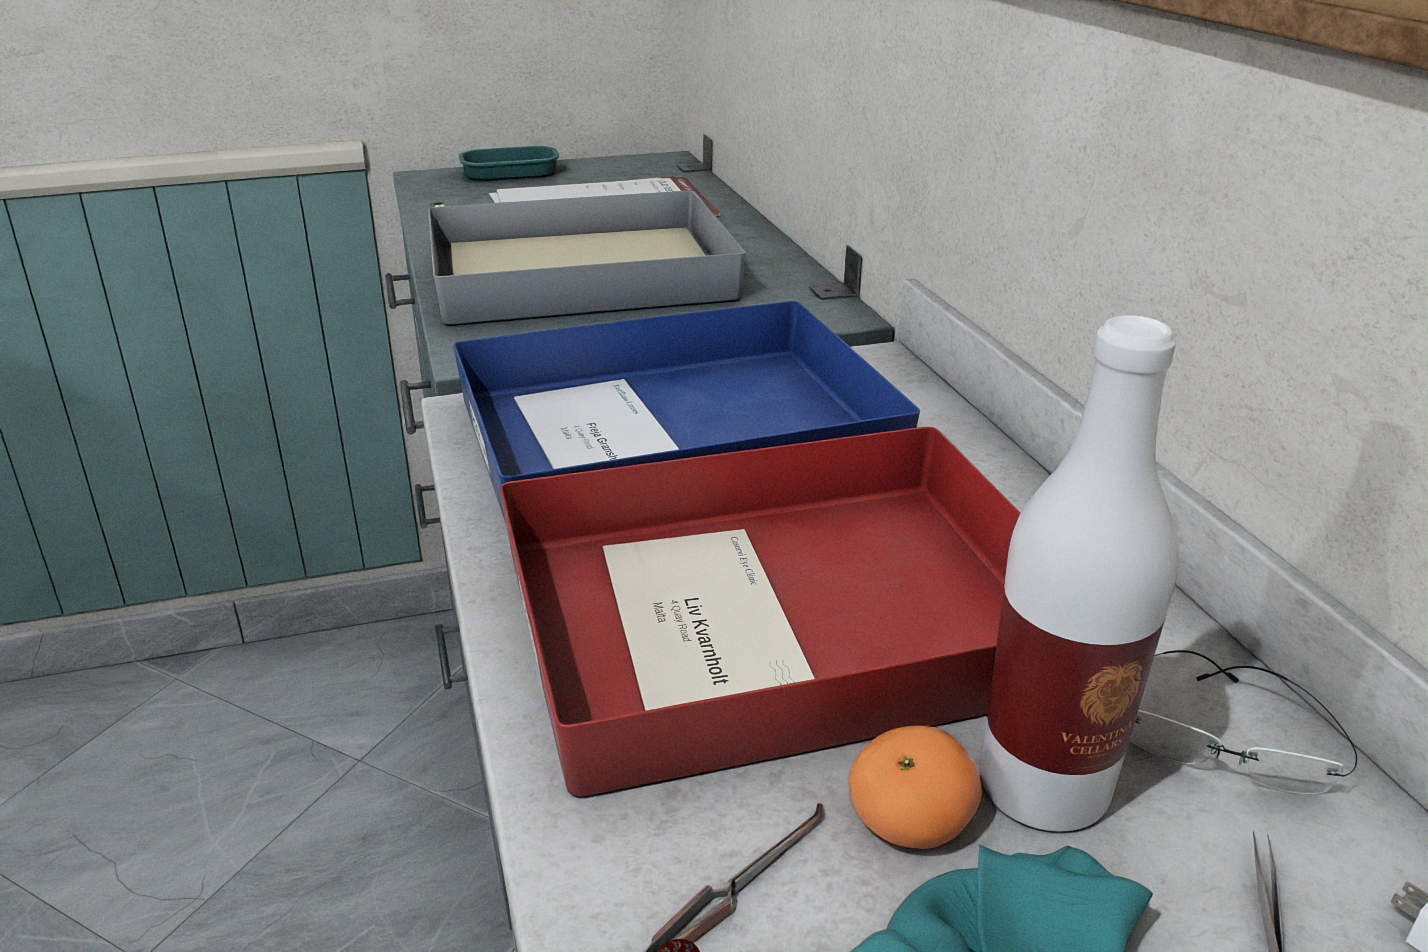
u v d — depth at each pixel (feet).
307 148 5.845
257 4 5.494
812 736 2.147
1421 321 1.968
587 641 2.453
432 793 6.023
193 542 6.719
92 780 6.058
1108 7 2.677
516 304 4.072
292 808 5.912
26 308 5.812
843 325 4.089
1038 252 3.127
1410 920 1.825
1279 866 1.929
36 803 5.901
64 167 5.535
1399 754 2.079
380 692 6.734
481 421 2.968
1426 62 1.802
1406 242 1.974
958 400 3.551
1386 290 2.031
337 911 5.340
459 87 5.970
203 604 6.943
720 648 2.420
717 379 3.643
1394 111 1.957
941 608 2.567
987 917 1.741
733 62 5.419
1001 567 2.676
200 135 5.699
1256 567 2.391
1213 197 2.432
